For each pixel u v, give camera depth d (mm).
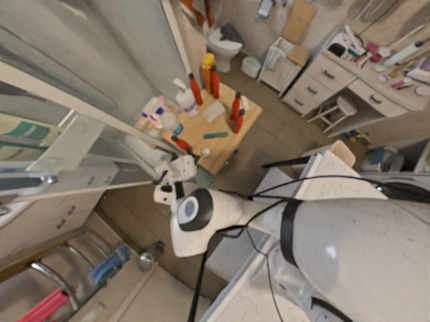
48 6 509
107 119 365
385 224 61
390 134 1137
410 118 948
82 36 597
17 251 672
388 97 701
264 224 209
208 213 186
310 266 83
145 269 960
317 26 853
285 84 1310
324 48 723
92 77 739
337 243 70
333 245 72
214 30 1186
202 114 630
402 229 57
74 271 724
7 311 571
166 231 1278
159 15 349
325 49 722
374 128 1206
